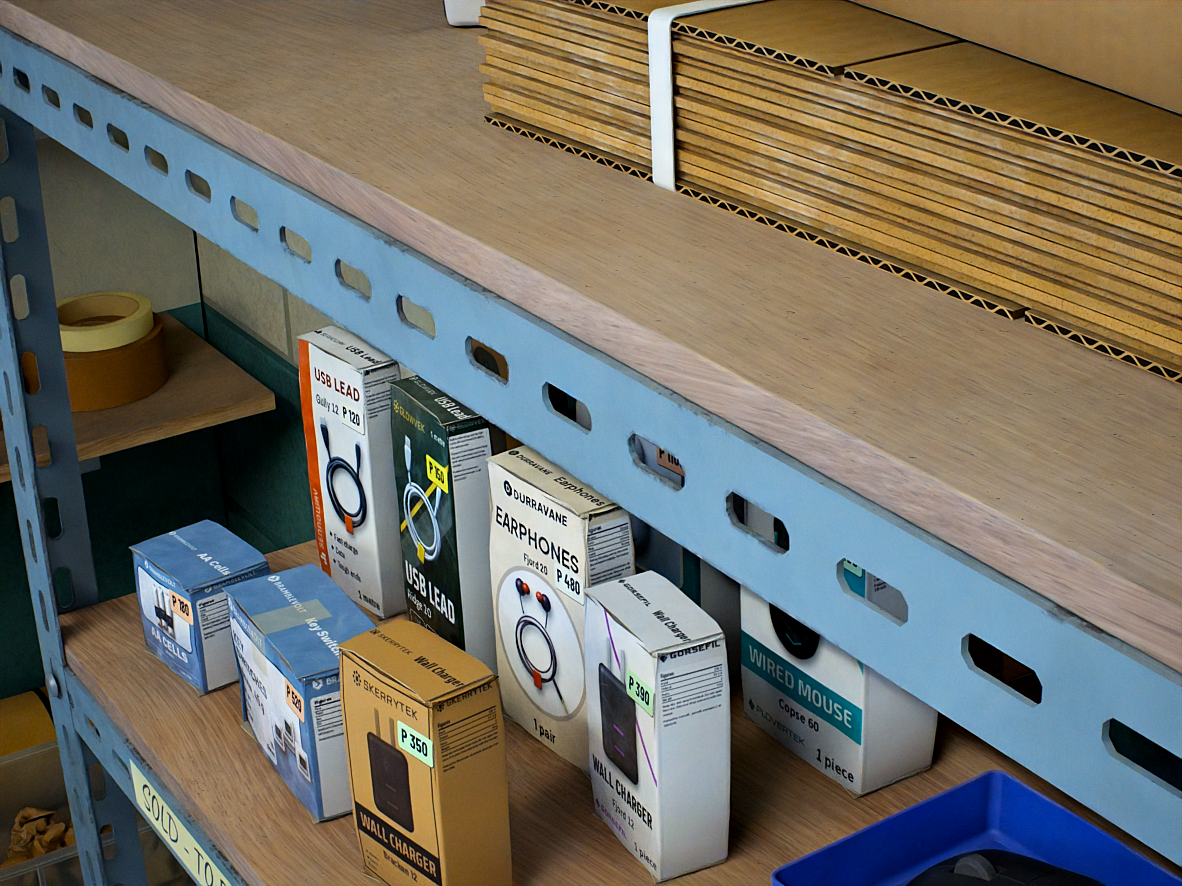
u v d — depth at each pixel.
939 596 0.400
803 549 0.435
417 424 0.933
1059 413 0.422
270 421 1.889
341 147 0.613
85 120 1.845
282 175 0.628
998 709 0.392
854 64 0.499
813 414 0.426
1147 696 0.355
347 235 0.592
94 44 0.754
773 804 0.867
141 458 1.986
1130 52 0.457
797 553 0.438
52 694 1.028
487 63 0.627
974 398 0.430
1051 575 0.374
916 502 0.403
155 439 1.713
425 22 0.757
